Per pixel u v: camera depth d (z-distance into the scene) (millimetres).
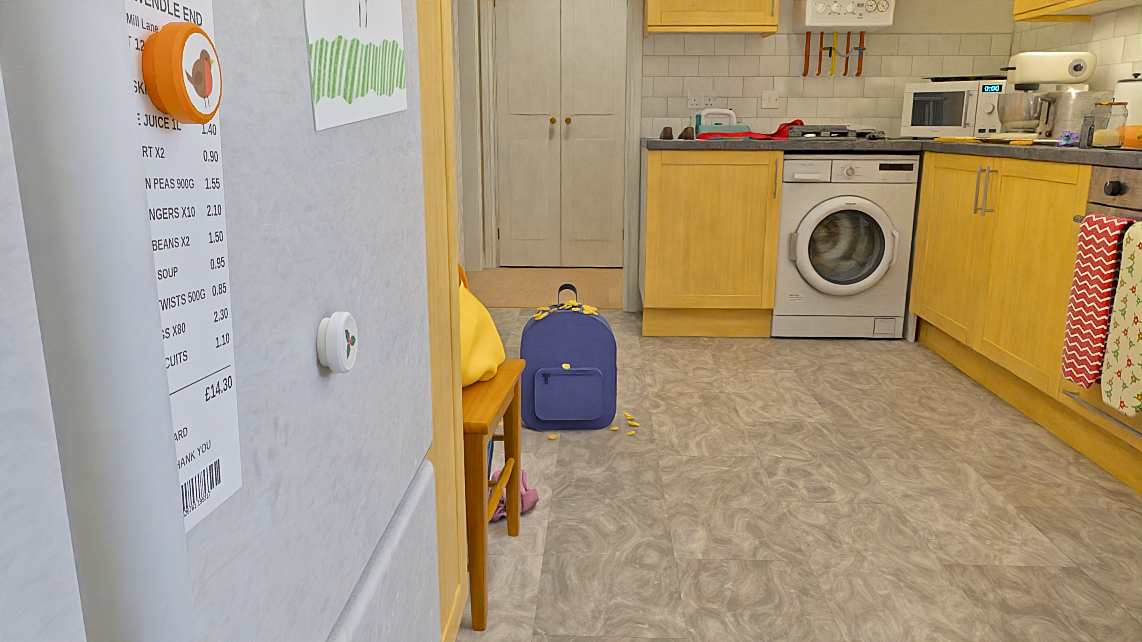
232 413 340
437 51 1176
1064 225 2509
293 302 409
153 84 273
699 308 3854
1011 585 1792
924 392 3084
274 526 388
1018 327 2779
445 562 1280
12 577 215
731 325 3867
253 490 364
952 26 4031
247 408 357
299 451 419
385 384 586
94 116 153
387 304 589
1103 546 1959
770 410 2886
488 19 5344
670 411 2873
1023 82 3258
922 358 3532
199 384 312
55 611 232
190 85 276
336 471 479
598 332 2625
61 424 165
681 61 4110
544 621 1659
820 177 3628
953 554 1921
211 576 325
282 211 394
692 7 3760
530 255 5709
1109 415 2214
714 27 3775
